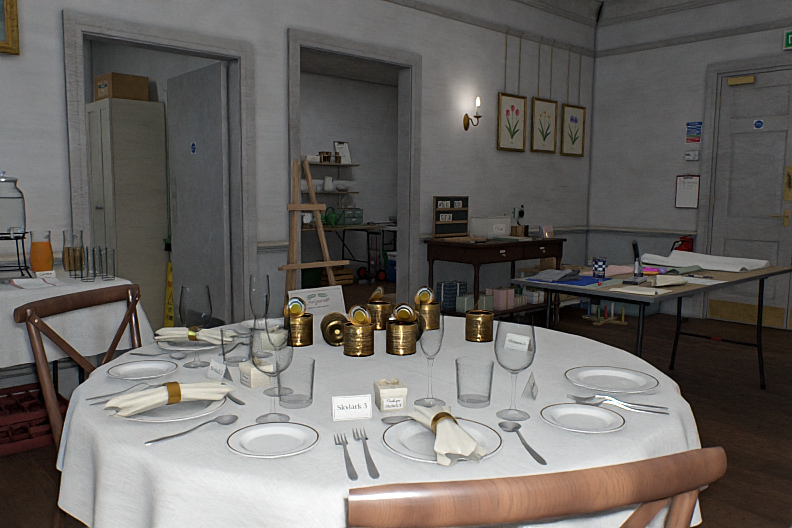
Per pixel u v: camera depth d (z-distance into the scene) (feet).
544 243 18.526
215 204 14.733
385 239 30.700
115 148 16.593
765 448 10.151
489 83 19.350
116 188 16.698
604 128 22.911
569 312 21.660
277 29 14.407
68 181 11.806
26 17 11.129
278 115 14.617
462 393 4.642
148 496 3.475
